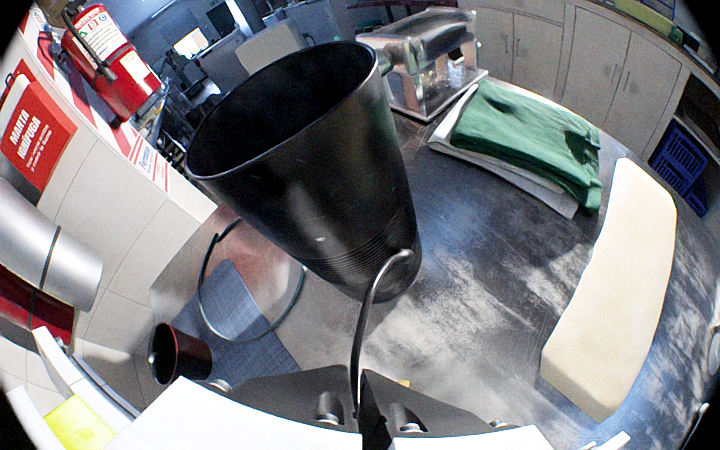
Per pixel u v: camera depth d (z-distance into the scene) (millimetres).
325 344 228
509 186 250
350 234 116
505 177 247
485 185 261
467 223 246
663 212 142
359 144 84
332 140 75
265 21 3523
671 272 111
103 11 170
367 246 132
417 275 231
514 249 215
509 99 288
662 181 156
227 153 130
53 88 149
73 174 297
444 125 301
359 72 117
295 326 247
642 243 148
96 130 306
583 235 191
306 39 2991
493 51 1226
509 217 233
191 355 215
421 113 334
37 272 172
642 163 184
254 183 76
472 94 321
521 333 175
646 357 94
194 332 278
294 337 240
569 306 165
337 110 68
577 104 978
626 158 198
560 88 1012
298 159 73
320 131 70
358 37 286
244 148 143
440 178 284
